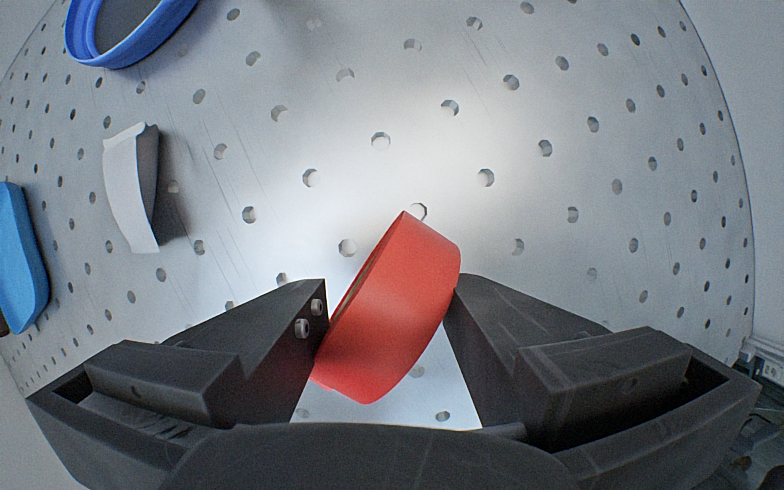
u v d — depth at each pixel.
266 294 0.097
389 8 0.156
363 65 0.162
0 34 0.111
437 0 0.154
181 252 0.180
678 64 0.149
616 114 0.160
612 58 0.154
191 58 0.161
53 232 0.181
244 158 0.170
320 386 0.190
